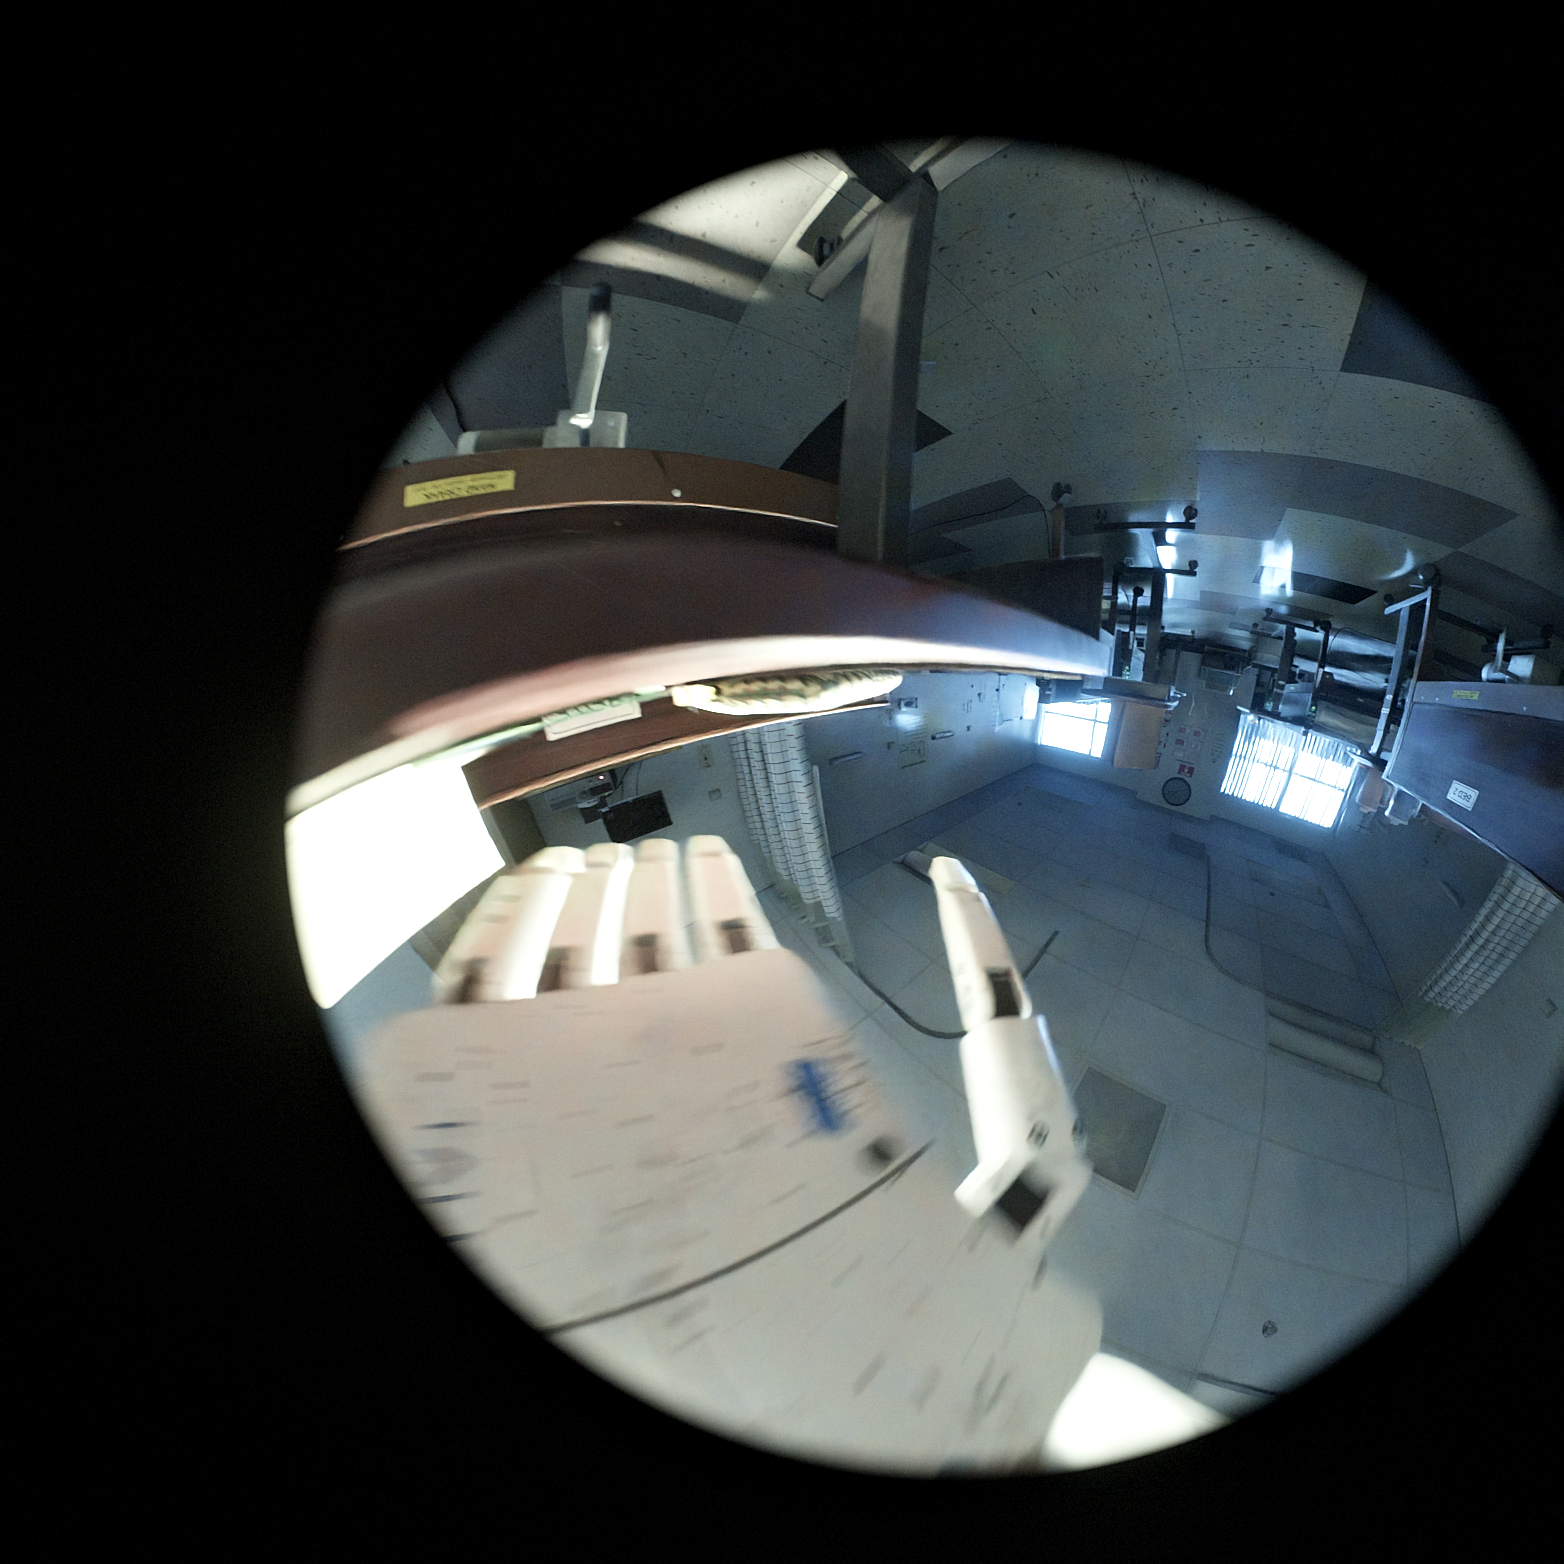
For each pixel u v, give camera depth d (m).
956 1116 1.206
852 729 3.030
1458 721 0.263
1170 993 1.815
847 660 0.082
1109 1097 1.244
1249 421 0.261
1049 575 0.222
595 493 0.127
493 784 0.143
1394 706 0.596
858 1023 1.668
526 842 0.917
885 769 3.541
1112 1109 1.180
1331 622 1.101
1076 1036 1.614
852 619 0.054
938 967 2.118
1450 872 0.940
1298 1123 0.768
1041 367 0.300
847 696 0.202
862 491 0.182
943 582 0.068
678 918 0.059
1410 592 0.421
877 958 2.155
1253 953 2.005
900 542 0.201
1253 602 1.376
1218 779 4.112
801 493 0.305
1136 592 1.789
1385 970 1.387
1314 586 0.836
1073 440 0.532
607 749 0.250
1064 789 5.348
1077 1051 1.521
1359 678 1.936
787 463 0.606
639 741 0.280
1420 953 1.047
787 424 0.436
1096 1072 1.405
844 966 2.059
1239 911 2.500
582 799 1.155
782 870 2.083
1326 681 1.240
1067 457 0.615
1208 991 1.770
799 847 1.740
